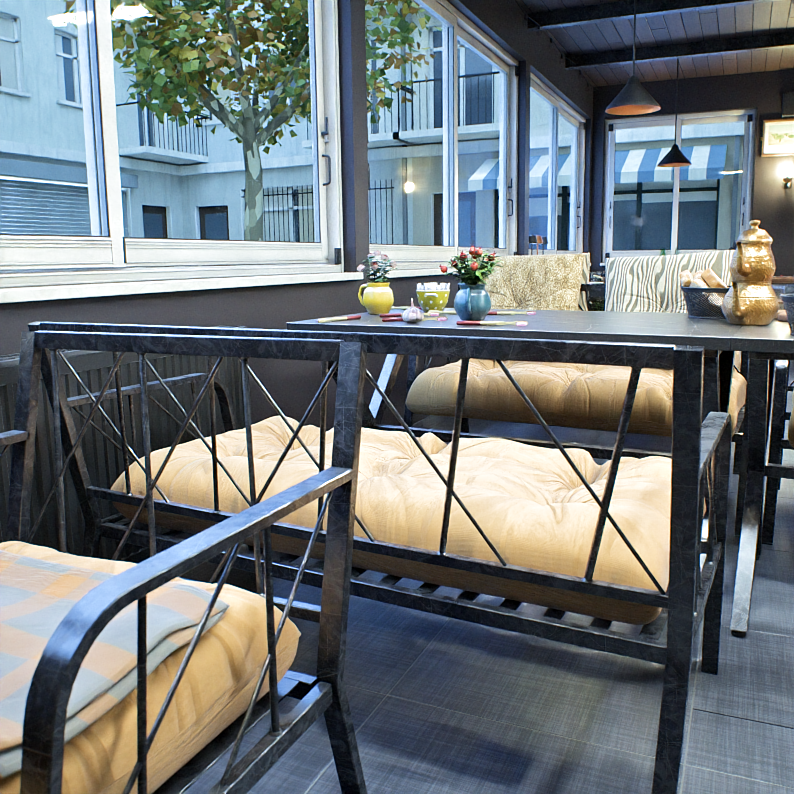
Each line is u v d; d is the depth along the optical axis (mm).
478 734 1475
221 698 894
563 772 1357
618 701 1576
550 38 5803
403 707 1570
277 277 2686
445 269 2166
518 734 1472
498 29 4900
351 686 1653
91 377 1810
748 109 7384
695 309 2168
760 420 1846
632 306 3004
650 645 1146
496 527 1281
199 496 1581
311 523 1451
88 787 710
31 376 1322
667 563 1218
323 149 3194
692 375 956
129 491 1608
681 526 1038
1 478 1600
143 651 711
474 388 2845
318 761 1400
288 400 2865
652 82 7649
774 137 7268
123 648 813
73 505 1782
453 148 4486
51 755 600
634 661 1733
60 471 1293
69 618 645
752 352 1706
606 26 5807
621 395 2595
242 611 967
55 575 1022
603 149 7960
